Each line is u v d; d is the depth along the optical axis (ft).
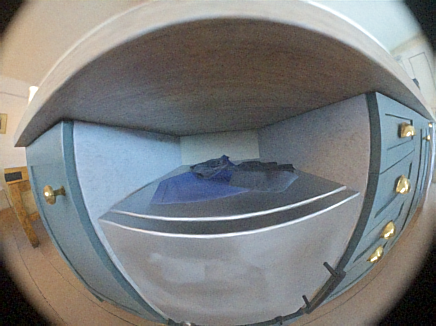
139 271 0.344
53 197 0.219
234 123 1.244
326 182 0.486
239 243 0.310
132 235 0.326
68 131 0.311
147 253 0.329
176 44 0.169
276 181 0.524
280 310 0.351
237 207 0.462
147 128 0.952
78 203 0.319
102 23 2.003
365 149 0.319
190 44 0.175
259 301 0.338
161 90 0.349
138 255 0.333
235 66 0.264
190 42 0.170
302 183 0.565
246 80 0.342
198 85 0.357
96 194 0.439
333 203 0.307
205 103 0.545
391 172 0.228
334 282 0.189
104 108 0.357
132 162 0.818
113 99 0.315
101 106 0.332
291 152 1.085
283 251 0.308
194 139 2.165
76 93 0.195
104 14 1.718
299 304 0.344
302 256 0.308
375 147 0.262
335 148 0.533
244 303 0.341
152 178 1.096
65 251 0.398
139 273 0.346
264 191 0.576
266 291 0.329
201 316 0.371
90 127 0.443
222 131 2.010
